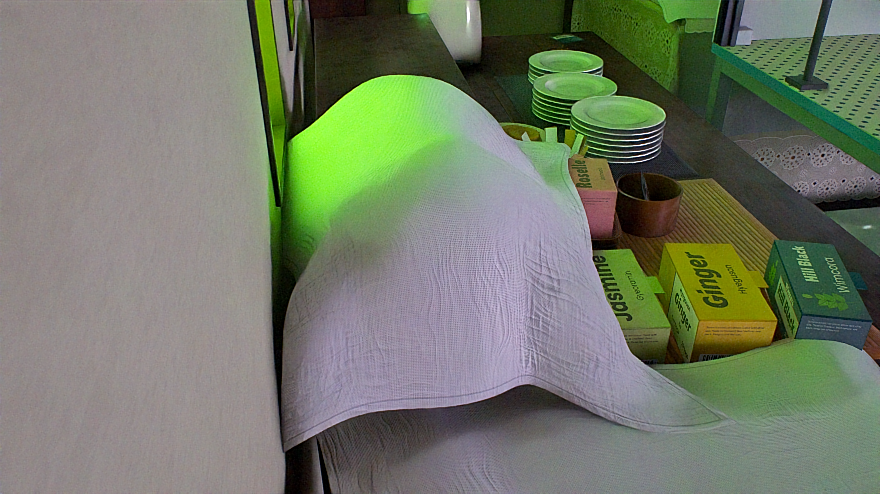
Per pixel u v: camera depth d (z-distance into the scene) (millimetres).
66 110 180
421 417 618
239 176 472
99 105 205
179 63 317
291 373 568
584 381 613
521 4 2941
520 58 1738
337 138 793
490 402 644
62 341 165
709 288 777
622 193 987
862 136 1303
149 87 262
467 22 1615
